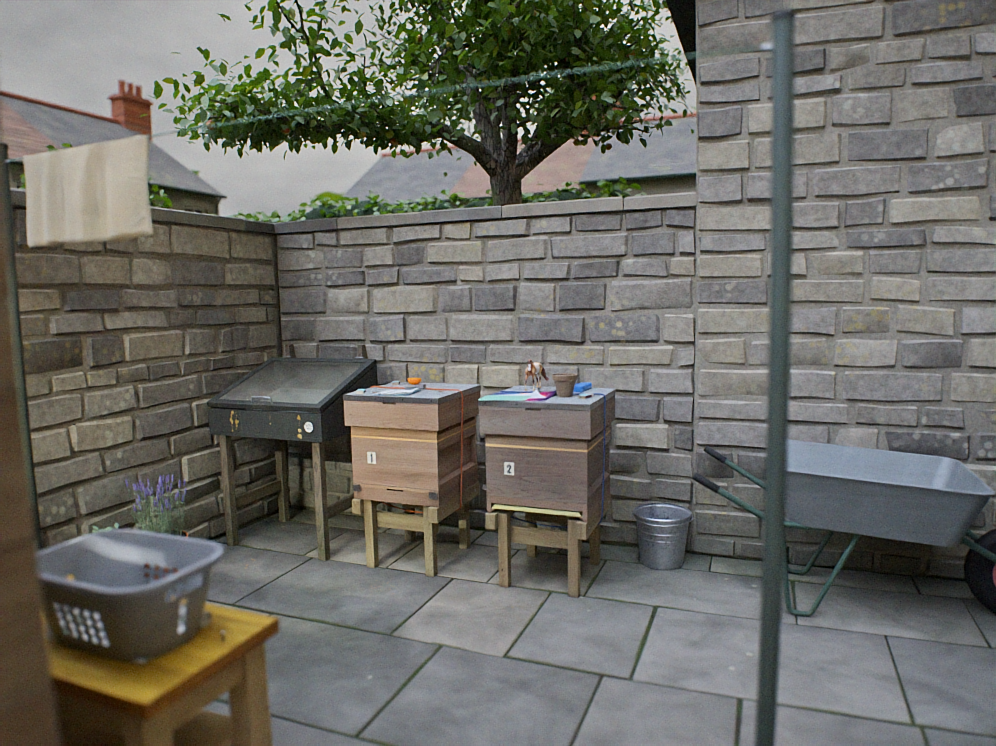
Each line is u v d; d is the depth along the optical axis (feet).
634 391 11.496
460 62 11.834
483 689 7.513
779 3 9.977
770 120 10.179
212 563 5.316
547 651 8.306
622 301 11.399
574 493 9.588
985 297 9.404
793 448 10.410
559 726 6.816
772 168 4.498
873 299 9.965
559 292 11.740
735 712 6.963
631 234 11.260
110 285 10.370
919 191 9.579
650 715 6.954
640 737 6.602
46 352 9.389
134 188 6.551
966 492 7.924
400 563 11.218
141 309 10.929
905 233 9.676
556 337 11.832
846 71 9.776
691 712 6.981
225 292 12.613
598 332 11.606
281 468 13.311
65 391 9.721
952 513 8.099
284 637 8.759
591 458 10.052
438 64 11.951
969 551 8.845
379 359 13.187
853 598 9.483
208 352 12.271
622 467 11.688
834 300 10.144
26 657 3.234
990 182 9.266
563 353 11.854
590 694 7.375
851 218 9.925
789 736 6.522
